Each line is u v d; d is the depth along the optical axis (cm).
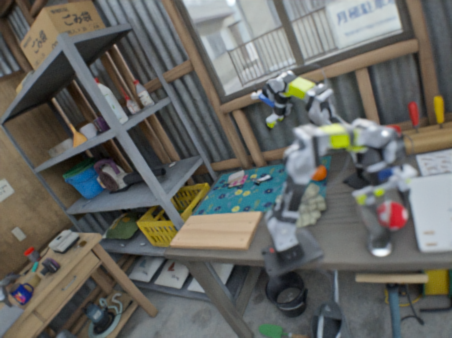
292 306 134.0
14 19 176.9
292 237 76.2
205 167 171.5
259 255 86.4
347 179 97.6
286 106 108.3
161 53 140.0
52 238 193.5
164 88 141.3
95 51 141.2
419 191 75.7
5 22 176.0
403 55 93.5
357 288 137.7
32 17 156.6
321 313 106.5
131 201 142.4
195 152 172.2
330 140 62.7
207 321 165.0
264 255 84.0
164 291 193.4
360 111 112.8
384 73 100.6
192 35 122.2
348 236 75.8
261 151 149.5
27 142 183.9
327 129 65.3
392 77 99.1
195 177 185.4
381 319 116.8
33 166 180.1
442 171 77.6
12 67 187.5
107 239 210.5
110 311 189.0
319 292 147.2
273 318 146.4
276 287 151.5
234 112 133.1
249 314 156.0
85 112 187.1
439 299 108.7
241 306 139.2
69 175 177.7
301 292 132.6
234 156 158.2
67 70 146.6
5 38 180.0
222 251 96.7
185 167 150.5
